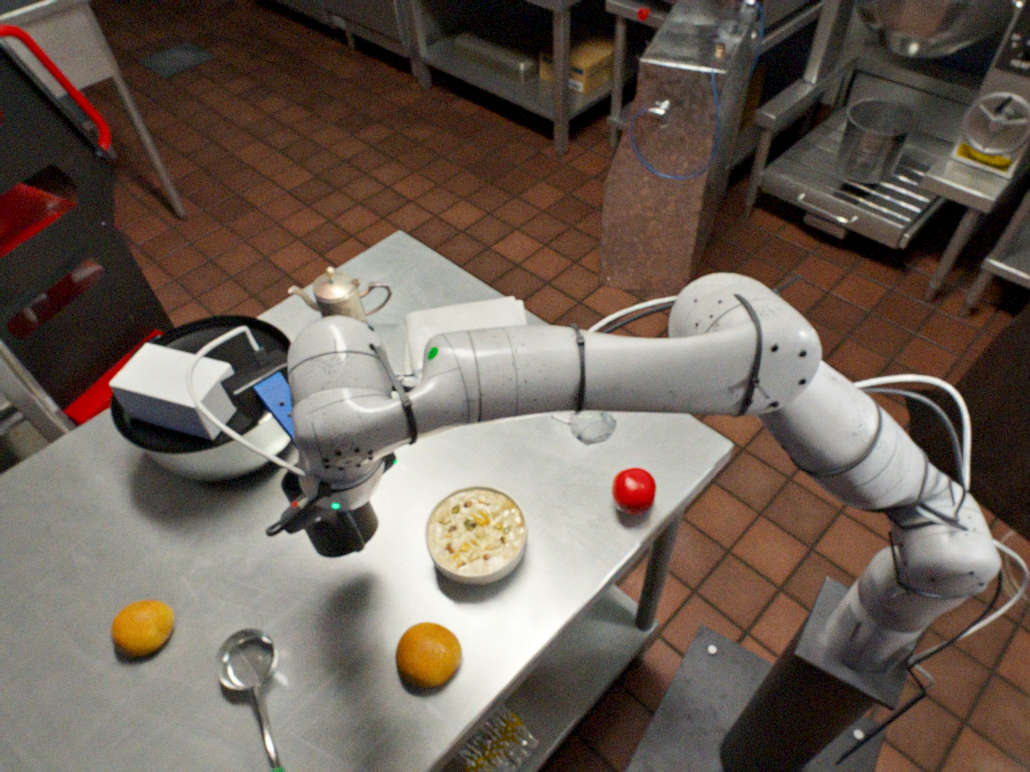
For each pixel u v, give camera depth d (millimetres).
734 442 2115
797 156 2738
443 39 3564
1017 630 1724
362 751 784
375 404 468
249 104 3560
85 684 845
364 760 778
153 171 3209
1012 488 1807
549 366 498
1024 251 2222
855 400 634
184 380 896
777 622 1762
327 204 2982
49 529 985
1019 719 1596
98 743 802
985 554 733
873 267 2575
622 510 928
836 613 979
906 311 2426
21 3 2200
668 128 2037
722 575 1847
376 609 888
